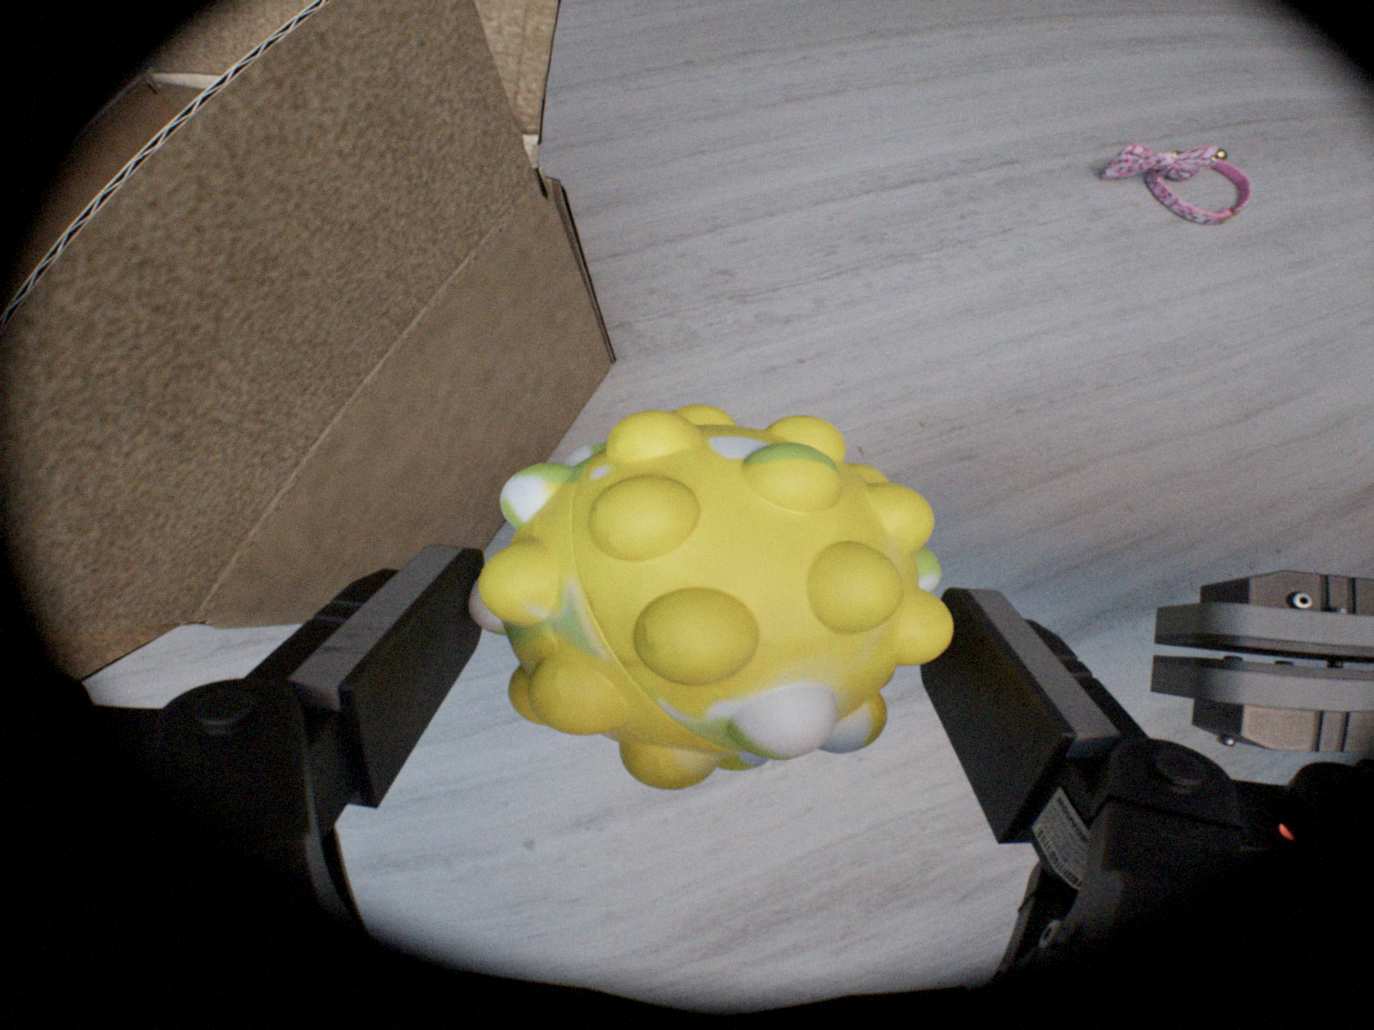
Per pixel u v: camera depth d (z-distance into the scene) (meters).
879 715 0.081
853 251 0.349
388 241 0.121
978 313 0.342
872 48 0.406
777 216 0.353
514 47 0.140
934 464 0.311
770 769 0.261
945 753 0.268
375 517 0.173
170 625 0.118
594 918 0.234
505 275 0.171
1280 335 0.354
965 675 0.085
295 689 0.056
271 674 0.060
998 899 0.246
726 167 0.362
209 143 0.074
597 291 0.329
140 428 0.087
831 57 0.400
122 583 0.096
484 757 0.254
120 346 0.077
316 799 0.052
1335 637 0.072
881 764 0.264
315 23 0.078
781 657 0.069
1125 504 0.312
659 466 0.080
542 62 0.142
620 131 0.366
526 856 0.241
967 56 0.411
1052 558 0.300
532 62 0.142
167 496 0.099
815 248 0.348
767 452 0.078
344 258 0.112
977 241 0.357
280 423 0.119
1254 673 0.072
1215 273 0.365
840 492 0.078
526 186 0.156
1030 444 0.319
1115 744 0.064
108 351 0.076
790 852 0.249
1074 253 0.360
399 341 0.143
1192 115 0.412
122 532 0.092
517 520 0.085
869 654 0.075
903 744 0.268
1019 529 0.304
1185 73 0.429
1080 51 0.425
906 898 0.245
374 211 0.113
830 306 0.336
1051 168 0.381
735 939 0.235
